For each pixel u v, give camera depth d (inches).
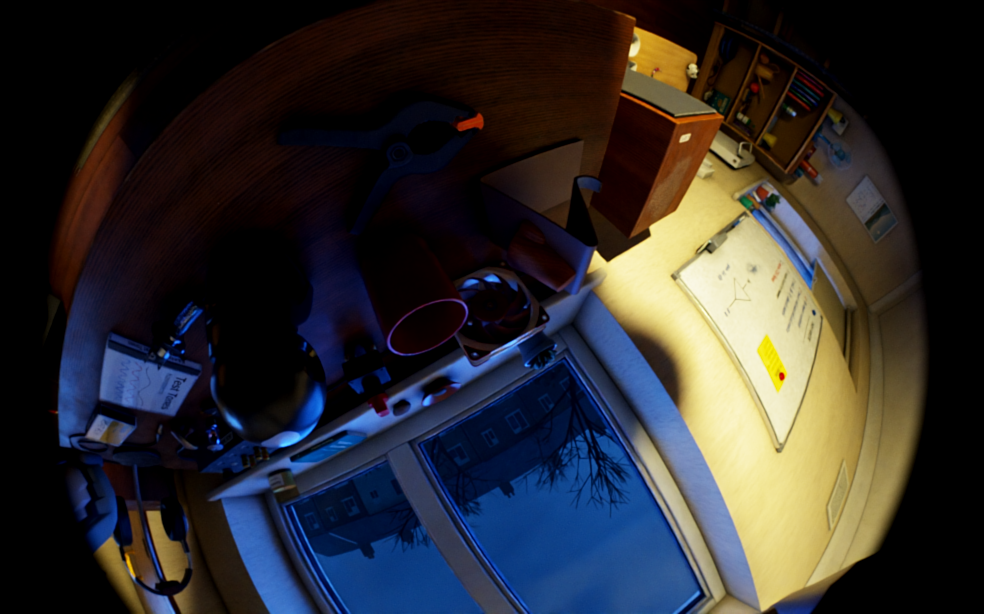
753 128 29.08
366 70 3.34
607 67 5.23
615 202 15.01
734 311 17.87
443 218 9.25
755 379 15.08
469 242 11.31
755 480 11.94
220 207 3.71
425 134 5.83
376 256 8.04
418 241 8.77
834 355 13.74
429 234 9.60
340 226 6.98
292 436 4.65
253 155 3.42
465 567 18.00
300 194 5.22
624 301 19.60
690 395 16.04
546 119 6.99
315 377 5.63
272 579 13.02
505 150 7.67
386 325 7.40
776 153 27.08
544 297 20.21
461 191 8.51
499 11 2.87
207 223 3.69
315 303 8.95
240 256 4.41
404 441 23.30
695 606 11.98
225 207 3.83
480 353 11.47
